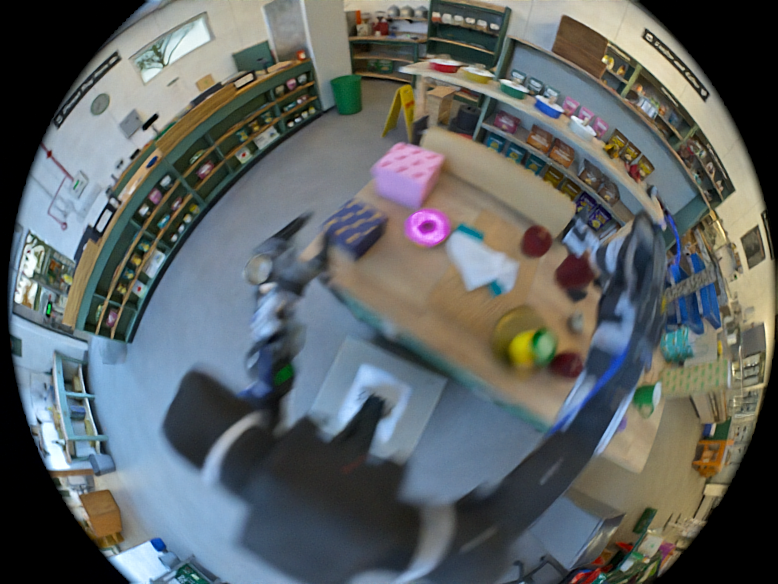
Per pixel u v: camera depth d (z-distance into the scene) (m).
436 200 0.575
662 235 0.857
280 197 1.725
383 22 1.600
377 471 0.169
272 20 0.811
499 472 1.065
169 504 0.735
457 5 0.954
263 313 0.331
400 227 0.545
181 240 1.575
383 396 0.807
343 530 0.084
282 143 2.026
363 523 0.090
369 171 1.796
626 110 0.512
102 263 0.709
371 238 0.497
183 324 1.362
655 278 0.119
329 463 0.148
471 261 0.502
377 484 0.144
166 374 1.216
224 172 1.702
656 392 0.309
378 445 0.754
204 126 1.074
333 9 0.882
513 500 0.132
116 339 1.028
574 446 0.151
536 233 0.443
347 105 2.030
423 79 0.405
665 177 0.583
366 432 0.350
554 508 0.743
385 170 0.479
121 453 0.773
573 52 0.421
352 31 1.824
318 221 1.625
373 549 0.079
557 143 1.087
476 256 0.509
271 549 0.071
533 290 0.495
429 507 0.142
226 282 1.475
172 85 0.912
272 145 1.947
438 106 1.668
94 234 0.597
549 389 0.419
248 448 0.132
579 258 0.323
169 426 0.111
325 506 0.094
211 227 1.661
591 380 0.177
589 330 0.459
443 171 0.615
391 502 0.123
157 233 1.298
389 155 0.499
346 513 0.094
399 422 0.784
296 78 1.545
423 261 0.516
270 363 0.315
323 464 0.142
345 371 0.845
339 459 0.163
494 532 0.104
